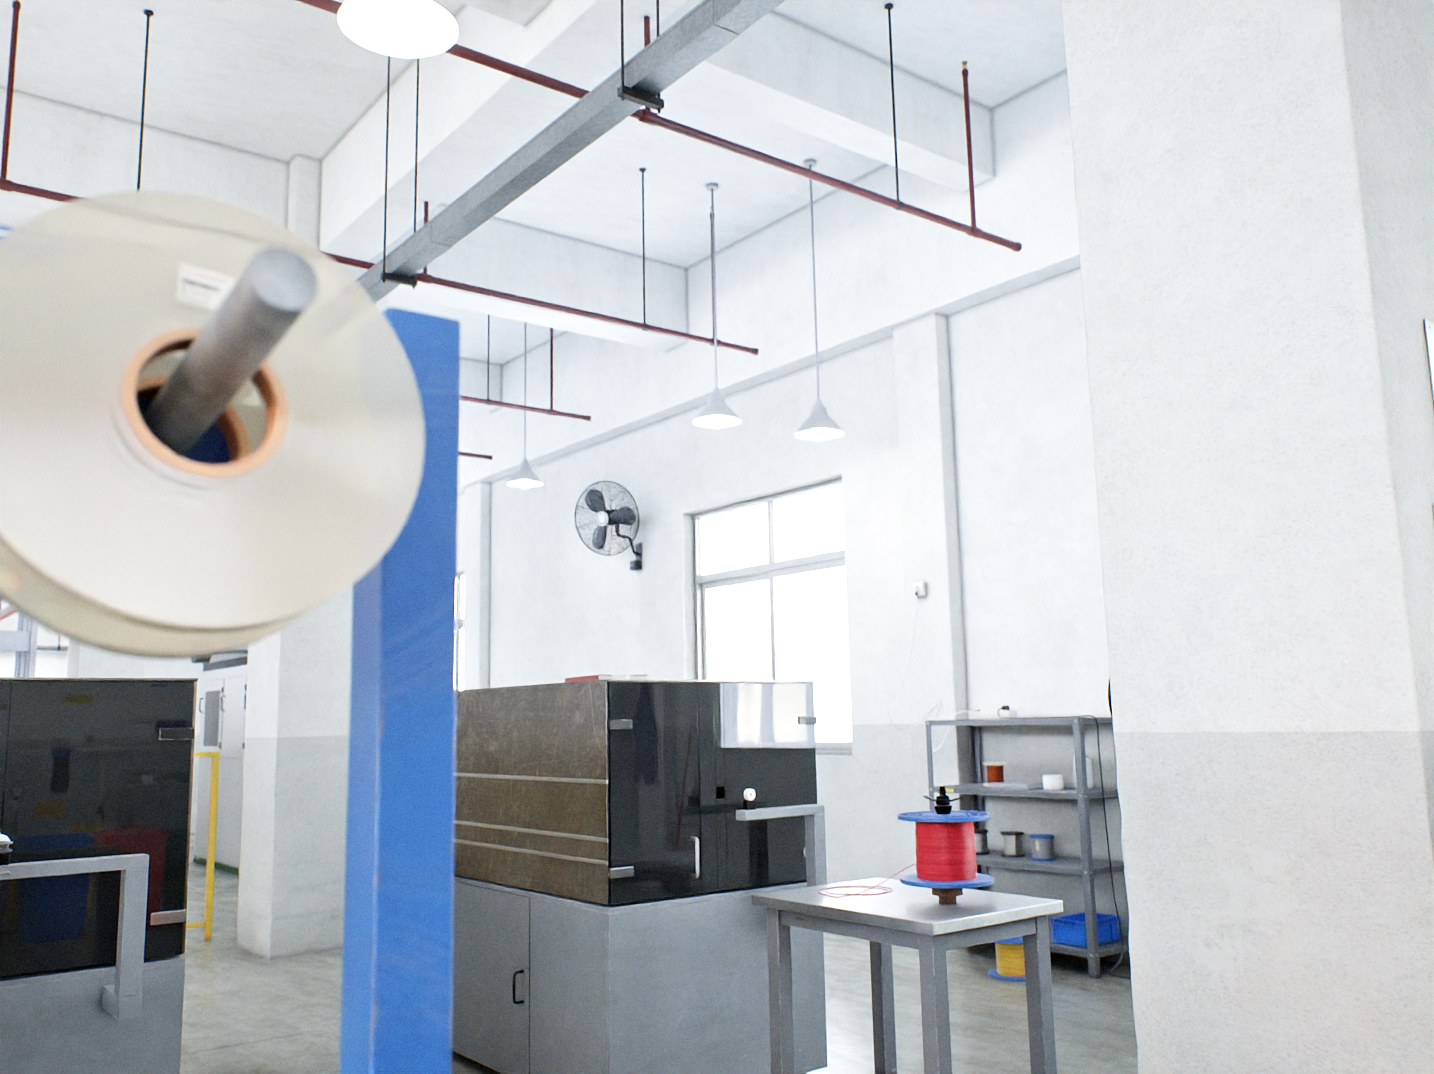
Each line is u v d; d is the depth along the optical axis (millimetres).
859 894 3411
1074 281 6548
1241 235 2345
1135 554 2476
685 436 9357
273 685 6822
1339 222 2194
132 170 6792
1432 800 2010
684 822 4909
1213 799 2300
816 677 8135
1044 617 6531
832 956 6288
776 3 3485
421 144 6096
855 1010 5116
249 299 497
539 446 10853
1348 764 2106
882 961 3636
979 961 6084
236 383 563
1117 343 2550
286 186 7336
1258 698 2245
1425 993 1980
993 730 6746
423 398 746
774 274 8347
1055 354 6611
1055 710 6427
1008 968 5673
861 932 3160
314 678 6884
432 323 757
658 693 5128
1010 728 6653
